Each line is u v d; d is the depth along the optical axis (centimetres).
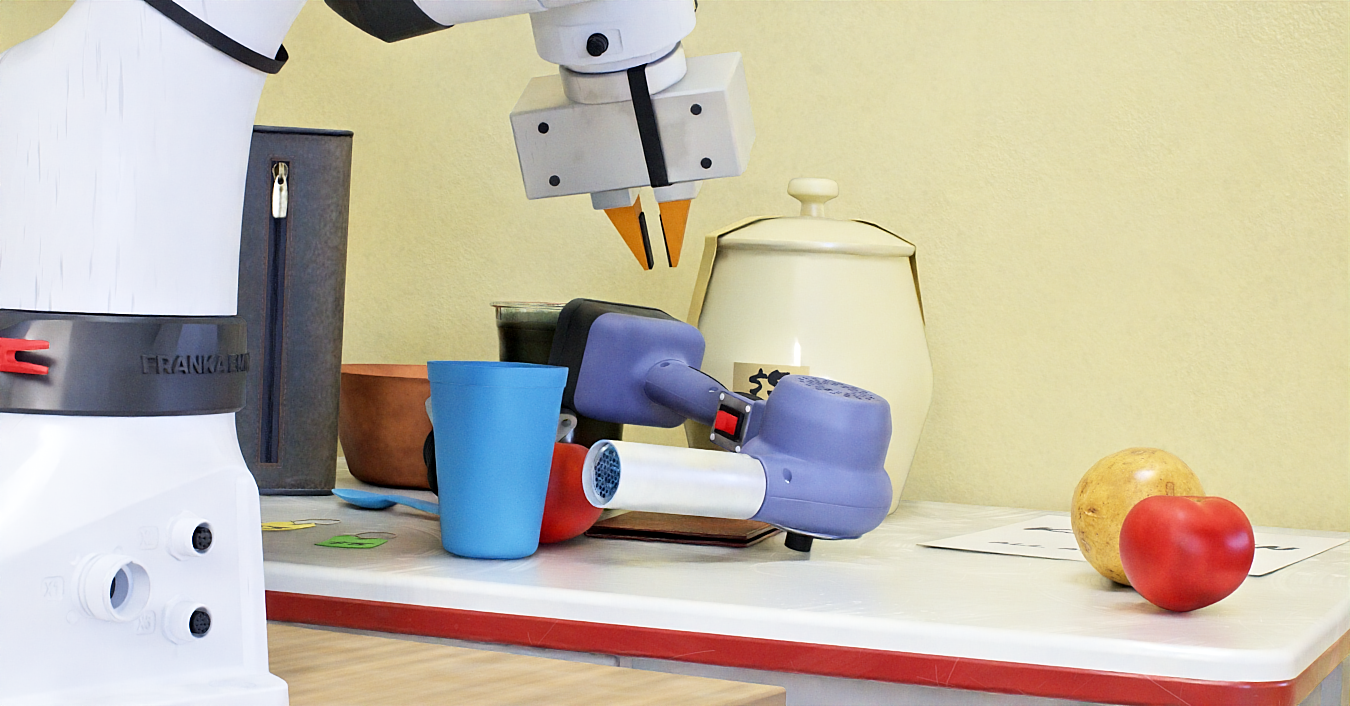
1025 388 191.5
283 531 152.8
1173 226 187.5
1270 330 185.3
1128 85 188.5
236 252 103.5
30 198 98.3
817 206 176.8
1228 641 123.7
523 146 150.8
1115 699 122.4
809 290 170.8
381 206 209.2
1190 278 187.2
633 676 112.4
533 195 151.9
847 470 150.5
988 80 192.0
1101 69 189.1
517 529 143.4
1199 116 186.8
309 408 174.3
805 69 196.8
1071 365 190.3
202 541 98.3
